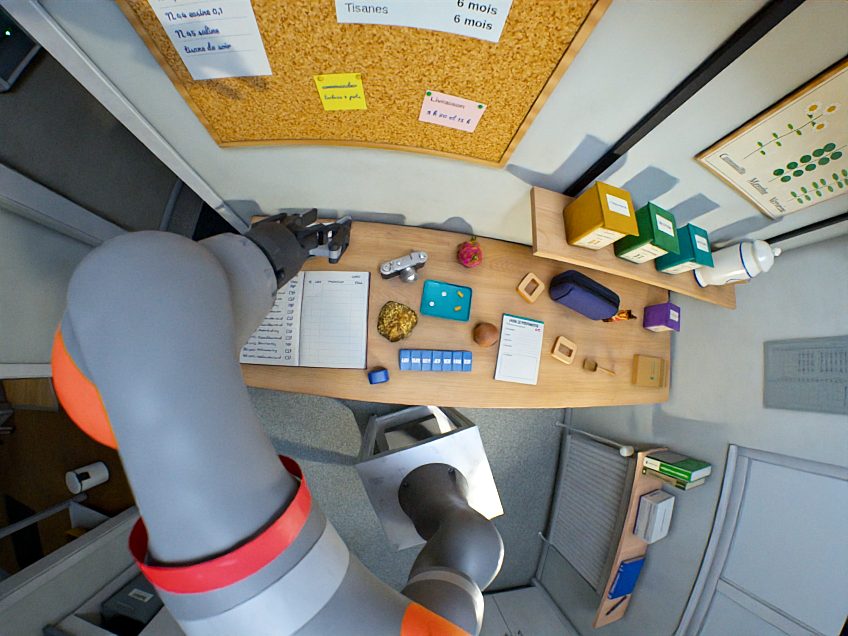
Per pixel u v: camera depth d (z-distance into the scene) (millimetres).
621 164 448
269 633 87
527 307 898
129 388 84
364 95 352
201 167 502
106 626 607
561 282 825
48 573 447
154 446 86
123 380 83
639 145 384
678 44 186
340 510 1511
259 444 136
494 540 483
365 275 808
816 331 431
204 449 103
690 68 209
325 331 772
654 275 606
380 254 837
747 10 110
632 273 590
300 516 140
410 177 608
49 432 1083
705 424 799
